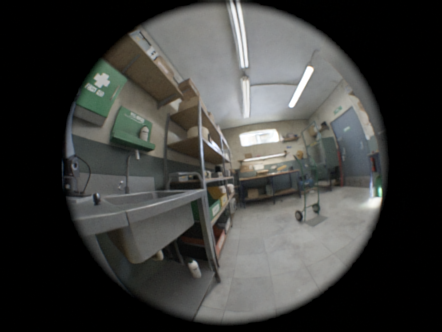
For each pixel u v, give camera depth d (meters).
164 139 0.903
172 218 0.334
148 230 0.208
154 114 0.758
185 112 0.978
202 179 0.730
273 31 0.435
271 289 0.260
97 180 0.235
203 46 0.745
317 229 0.738
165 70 0.527
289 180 2.849
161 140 0.863
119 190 0.372
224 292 0.306
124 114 0.422
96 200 0.099
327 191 1.788
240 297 0.246
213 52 0.875
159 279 0.268
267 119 3.094
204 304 0.182
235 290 0.319
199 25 0.390
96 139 0.242
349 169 1.308
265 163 3.111
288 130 3.063
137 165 0.565
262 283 0.344
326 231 0.607
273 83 1.536
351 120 0.981
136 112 0.543
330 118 1.716
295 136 2.818
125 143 0.433
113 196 0.276
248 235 1.160
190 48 0.734
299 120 2.998
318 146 2.626
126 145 0.462
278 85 1.573
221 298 0.247
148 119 0.686
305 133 2.891
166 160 0.875
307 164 2.754
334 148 1.764
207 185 1.898
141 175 0.590
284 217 1.429
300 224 1.030
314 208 1.153
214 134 1.685
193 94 1.216
